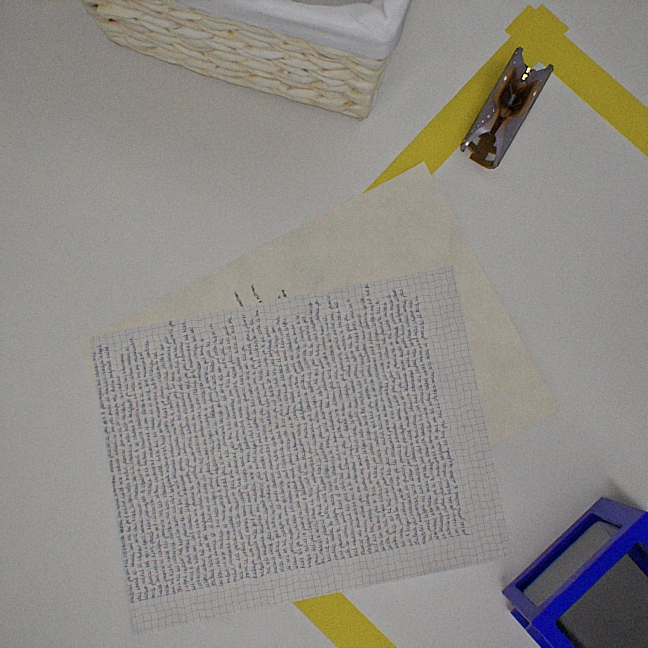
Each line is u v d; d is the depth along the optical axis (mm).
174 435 551
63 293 564
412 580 542
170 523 545
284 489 548
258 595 540
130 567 541
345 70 504
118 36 564
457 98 581
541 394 550
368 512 545
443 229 567
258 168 575
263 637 538
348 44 448
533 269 567
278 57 510
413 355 558
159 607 538
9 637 537
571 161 576
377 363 558
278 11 437
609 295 565
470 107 580
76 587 541
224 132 578
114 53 584
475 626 539
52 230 569
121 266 566
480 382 557
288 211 571
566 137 578
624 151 577
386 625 539
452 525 546
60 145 576
